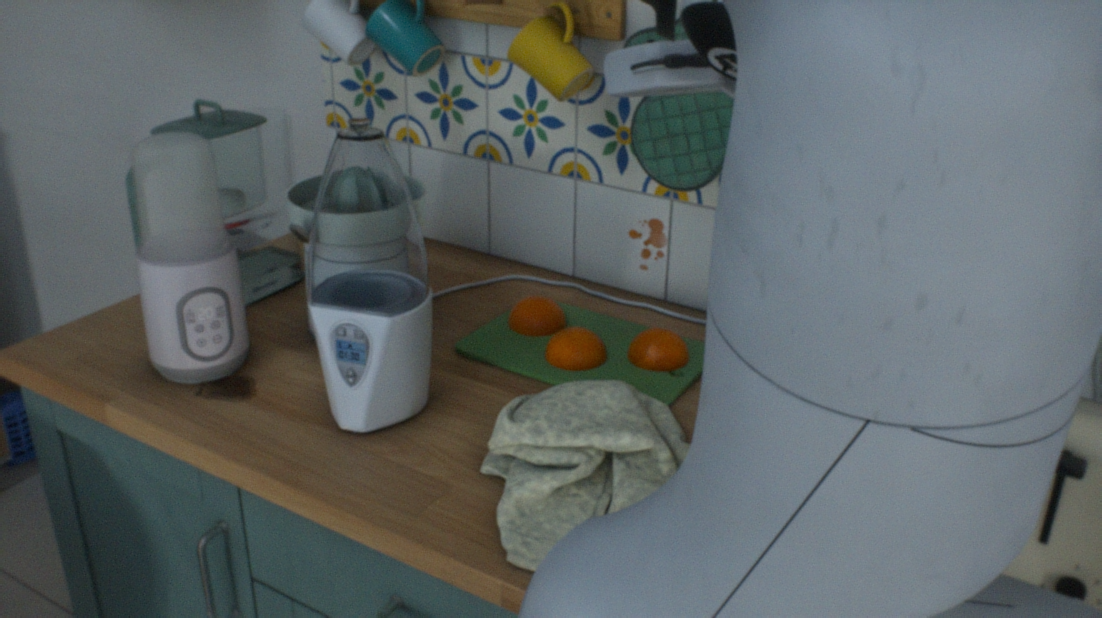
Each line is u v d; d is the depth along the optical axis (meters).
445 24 1.497
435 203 1.629
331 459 1.093
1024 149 0.226
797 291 0.261
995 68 0.221
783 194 0.254
